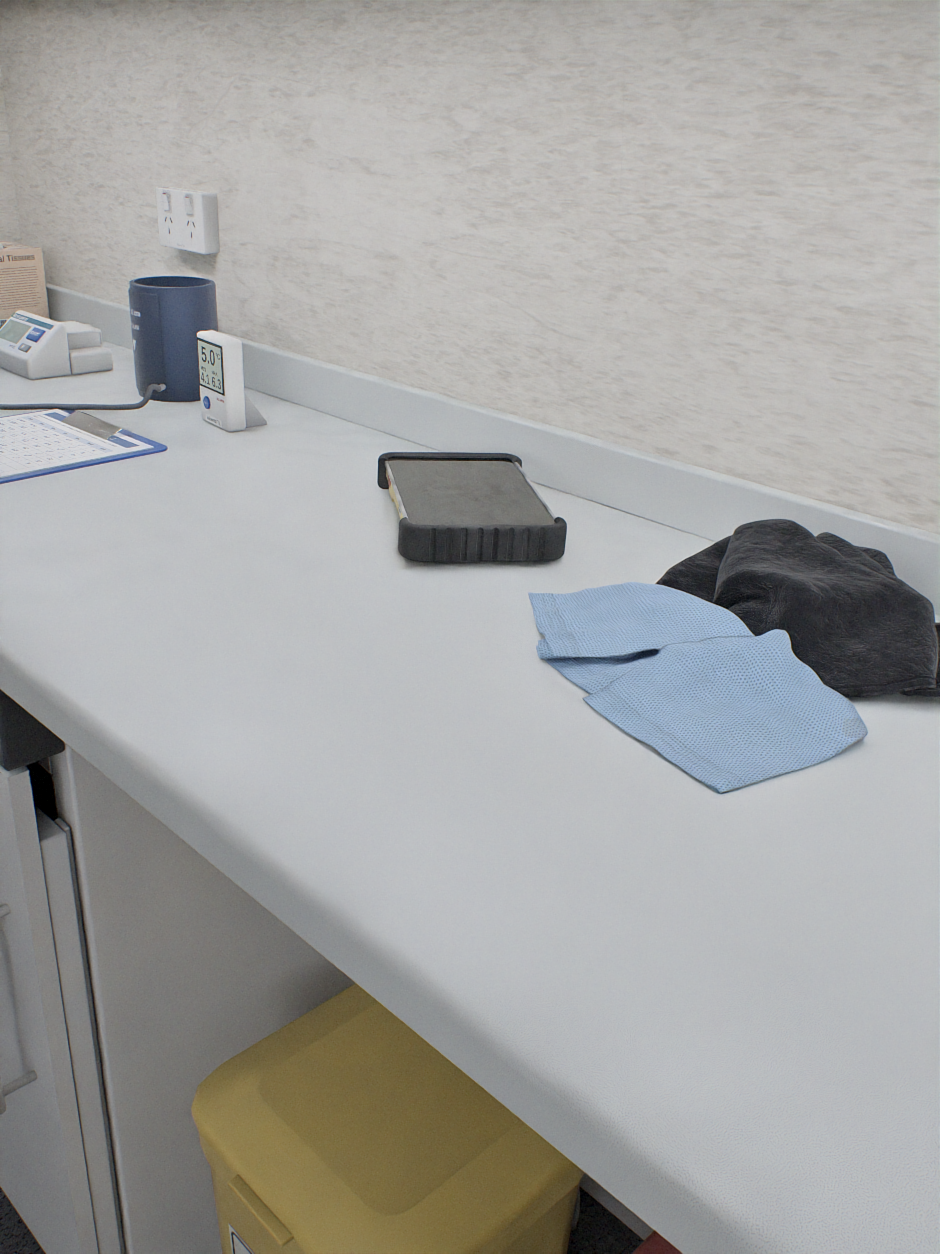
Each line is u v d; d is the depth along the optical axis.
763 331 0.963
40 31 1.685
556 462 1.147
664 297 1.025
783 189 0.917
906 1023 0.489
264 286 1.455
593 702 0.740
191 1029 1.164
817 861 0.594
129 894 1.049
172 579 0.906
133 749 0.670
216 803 0.621
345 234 1.315
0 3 1.748
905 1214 0.404
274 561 0.949
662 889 0.568
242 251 1.469
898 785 0.666
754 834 0.614
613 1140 0.433
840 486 0.950
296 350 1.442
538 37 1.048
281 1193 0.947
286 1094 1.030
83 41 1.608
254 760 0.663
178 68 1.462
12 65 1.773
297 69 1.299
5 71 1.795
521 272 1.139
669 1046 0.472
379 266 1.288
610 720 0.720
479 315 1.196
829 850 0.604
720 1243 0.404
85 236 1.752
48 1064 1.056
